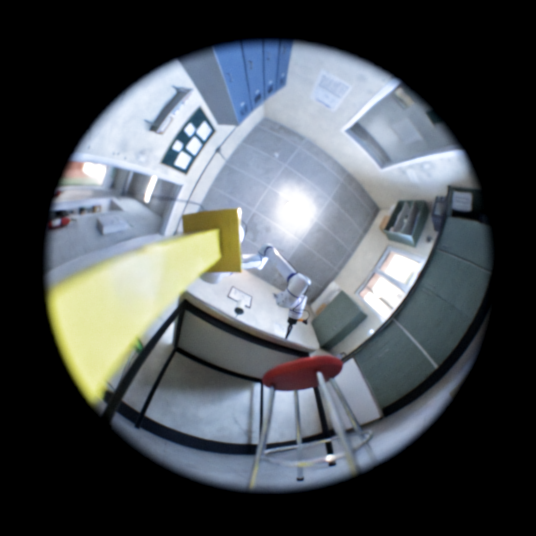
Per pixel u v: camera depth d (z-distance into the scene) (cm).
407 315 72.6
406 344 58.4
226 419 43.7
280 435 41.8
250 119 136.1
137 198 199.3
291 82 51.4
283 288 301.6
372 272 201.1
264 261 119.7
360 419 41.0
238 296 188.0
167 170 94.5
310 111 100.1
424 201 88.9
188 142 88.0
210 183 208.1
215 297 157.0
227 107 60.7
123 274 7.9
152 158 63.4
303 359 29.3
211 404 49.8
